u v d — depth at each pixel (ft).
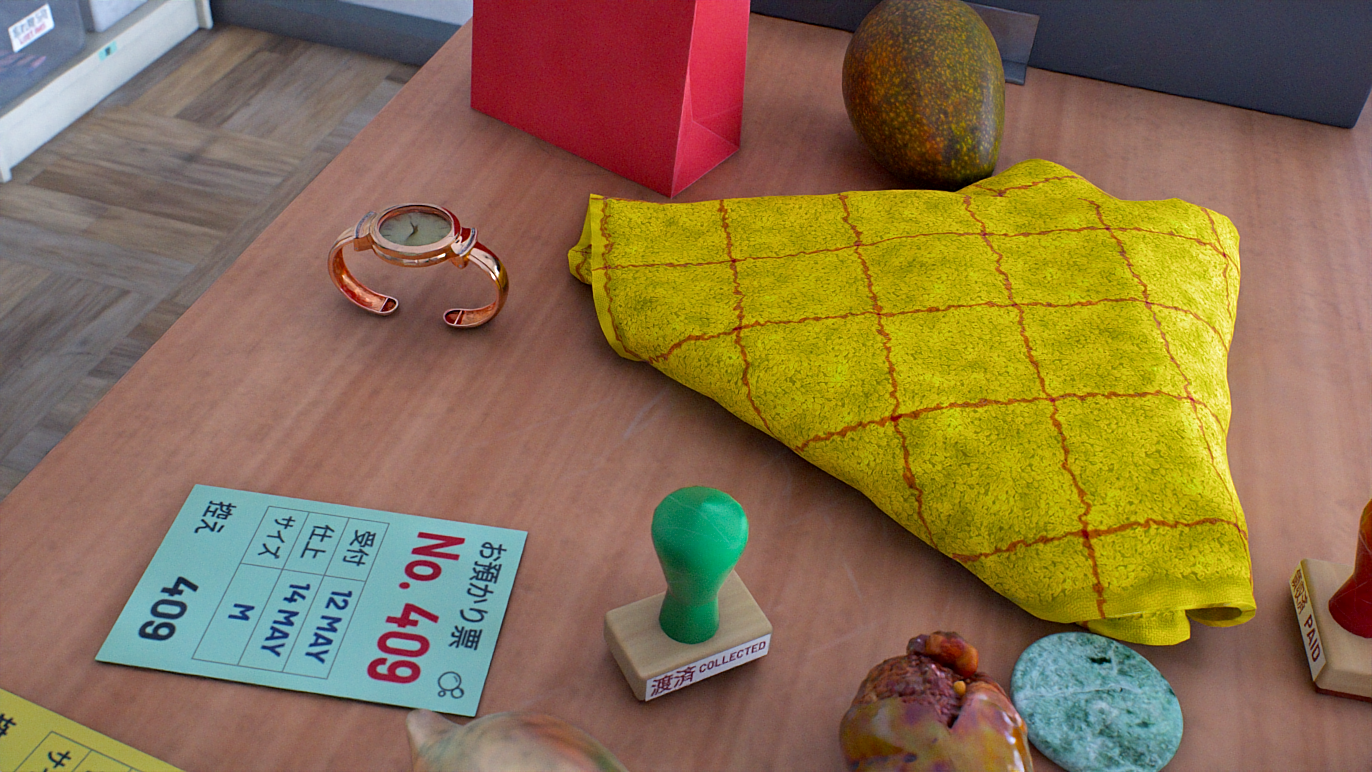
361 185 1.853
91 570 1.293
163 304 6.250
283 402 1.499
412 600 1.287
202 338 1.574
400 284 1.685
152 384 1.505
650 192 1.896
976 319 1.475
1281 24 2.129
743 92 1.938
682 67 1.773
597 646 1.268
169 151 7.275
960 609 1.338
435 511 1.388
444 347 1.595
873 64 1.866
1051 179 1.859
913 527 1.366
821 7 2.332
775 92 2.156
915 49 1.835
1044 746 1.199
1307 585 1.335
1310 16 2.109
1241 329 1.746
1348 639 1.277
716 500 1.148
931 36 1.839
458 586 1.305
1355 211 2.002
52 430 5.551
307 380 1.531
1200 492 1.296
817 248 1.630
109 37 7.545
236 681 1.203
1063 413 1.358
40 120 7.170
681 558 1.120
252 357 1.554
